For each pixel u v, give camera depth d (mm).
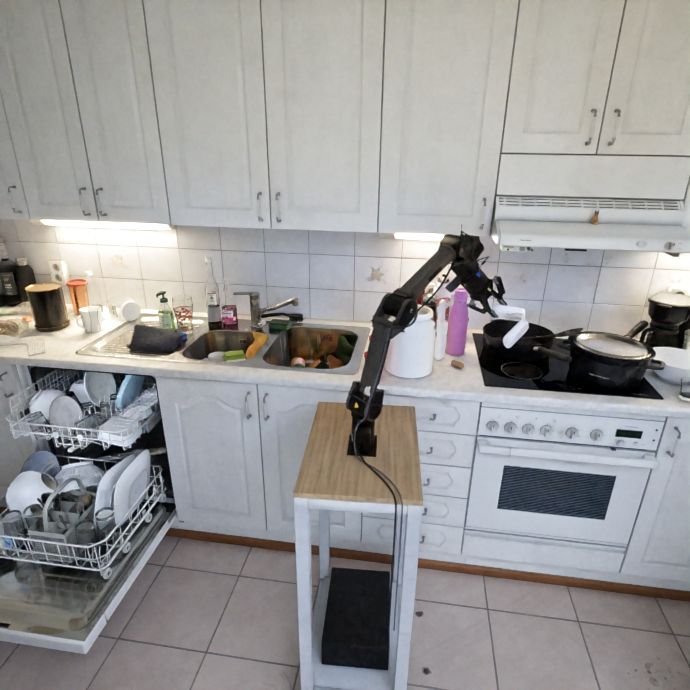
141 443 2560
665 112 1523
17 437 1893
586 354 1675
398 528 1753
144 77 1708
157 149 1797
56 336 2087
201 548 2191
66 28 1685
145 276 2365
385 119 1647
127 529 1961
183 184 1834
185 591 1982
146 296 2405
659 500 1742
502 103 1579
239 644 1777
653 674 1694
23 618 1613
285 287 2282
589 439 1692
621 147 1577
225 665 1706
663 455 1674
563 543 1877
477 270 1479
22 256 2424
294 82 1645
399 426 1483
